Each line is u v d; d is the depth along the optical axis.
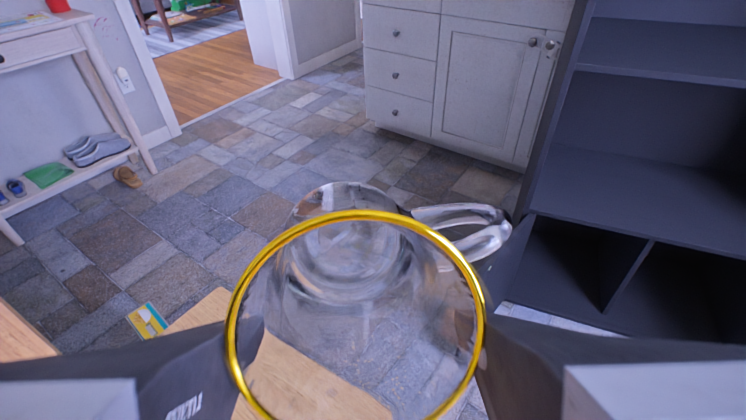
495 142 1.862
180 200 1.894
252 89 2.901
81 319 1.383
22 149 1.792
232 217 1.784
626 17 1.058
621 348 0.064
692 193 1.127
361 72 3.094
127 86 2.056
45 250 1.656
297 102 2.704
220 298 0.523
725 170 1.200
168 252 1.625
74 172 1.790
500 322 0.089
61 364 0.062
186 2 4.167
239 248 1.630
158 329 1.008
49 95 1.801
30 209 1.875
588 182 1.182
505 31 1.554
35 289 1.494
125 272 1.547
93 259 1.607
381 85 2.079
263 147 2.253
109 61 1.951
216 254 1.608
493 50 1.624
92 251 1.643
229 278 1.507
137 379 0.057
